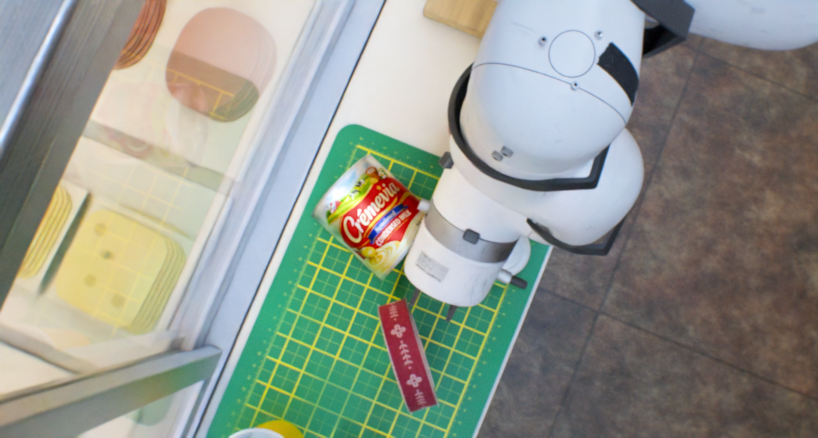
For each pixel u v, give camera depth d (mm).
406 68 737
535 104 310
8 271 270
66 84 246
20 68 229
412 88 735
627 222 1506
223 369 713
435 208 565
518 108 314
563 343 1479
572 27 304
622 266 1497
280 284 711
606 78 308
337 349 705
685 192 1514
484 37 330
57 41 232
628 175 430
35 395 403
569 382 1471
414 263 594
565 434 1460
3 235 245
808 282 1496
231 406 698
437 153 728
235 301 711
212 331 708
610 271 1495
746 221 1508
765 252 1502
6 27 230
